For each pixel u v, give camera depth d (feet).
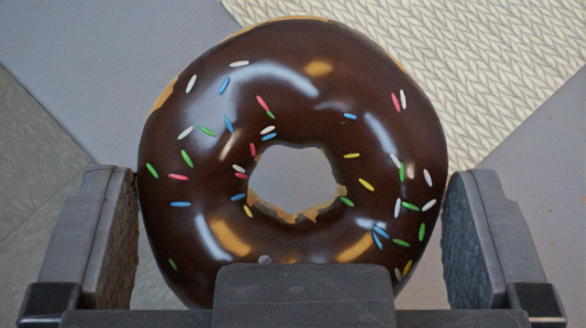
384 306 0.463
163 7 1.341
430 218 0.728
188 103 0.688
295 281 0.474
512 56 1.333
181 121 0.686
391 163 0.702
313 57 0.685
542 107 1.322
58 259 0.599
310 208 0.754
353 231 0.714
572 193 1.275
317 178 1.259
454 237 0.720
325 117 0.691
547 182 1.279
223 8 1.347
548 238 1.249
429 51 1.328
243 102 0.686
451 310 0.554
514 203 0.679
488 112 1.298
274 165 1.262
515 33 1.348
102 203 0.653
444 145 0.730
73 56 1.303
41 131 3.733
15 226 3.580
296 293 0.466
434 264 1.225
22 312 0.554
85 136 1.259
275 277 0.475
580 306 1.216
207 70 0.695
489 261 0.624
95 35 1.317
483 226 0.655
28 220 3.593
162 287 3.530
